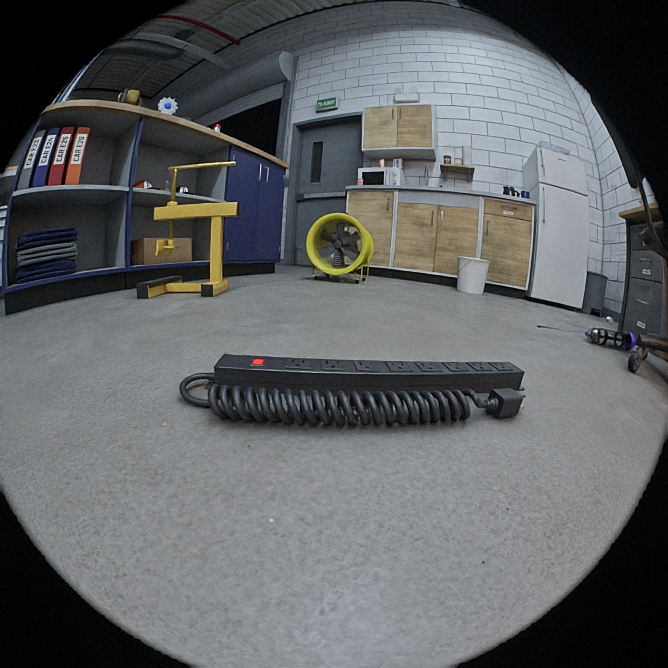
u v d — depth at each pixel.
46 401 0.191
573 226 1.491
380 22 1.942
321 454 0.202
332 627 0.071
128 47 1.393
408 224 2.244
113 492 0.125
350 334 0.541
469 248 2.045
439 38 1.740
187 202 1.331
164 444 0.187
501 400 0.244
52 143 0.459
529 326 0.780
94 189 0.747
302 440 0.218
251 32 2.722
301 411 0.248
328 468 0.187
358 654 0.054
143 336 0.442
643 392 0.251
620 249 1.354
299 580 0.098
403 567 0.105
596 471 0.137
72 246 0.759
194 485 0.153
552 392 0.302
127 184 0.899
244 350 0.417
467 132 2.153
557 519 0.108
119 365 0.314
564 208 1.492
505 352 0.480
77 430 0.170
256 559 0.108
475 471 0.177
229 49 3.091
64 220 0.840
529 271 1.829
